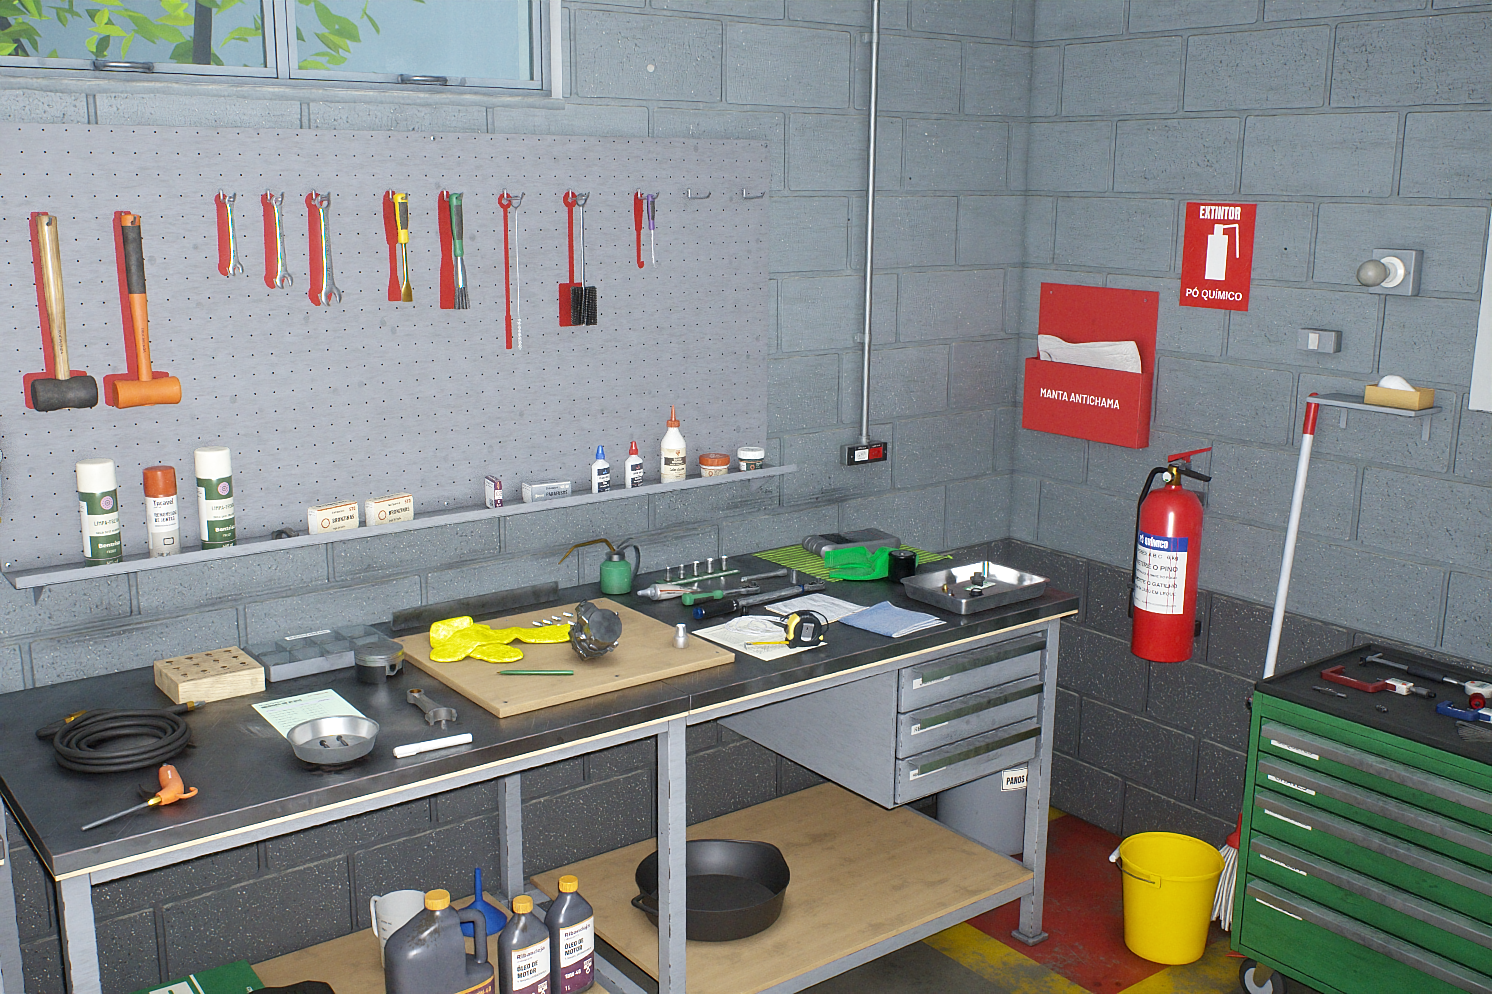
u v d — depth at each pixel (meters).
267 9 2.782
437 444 3.090
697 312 3.440
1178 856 3.573
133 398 2.611
